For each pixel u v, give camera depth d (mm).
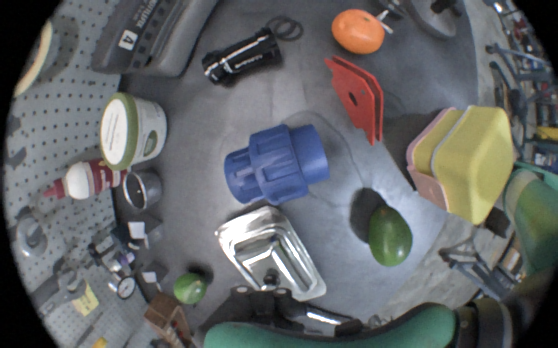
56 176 78
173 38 136
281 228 214
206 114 207
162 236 263
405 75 173
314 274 232
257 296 117
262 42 140
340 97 187
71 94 74
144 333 290
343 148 207
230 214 241
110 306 173
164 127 207
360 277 258
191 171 229
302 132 150
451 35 117
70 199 115
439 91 171
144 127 162
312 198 226
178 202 244
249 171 151
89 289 119
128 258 269
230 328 56
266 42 140
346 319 284
